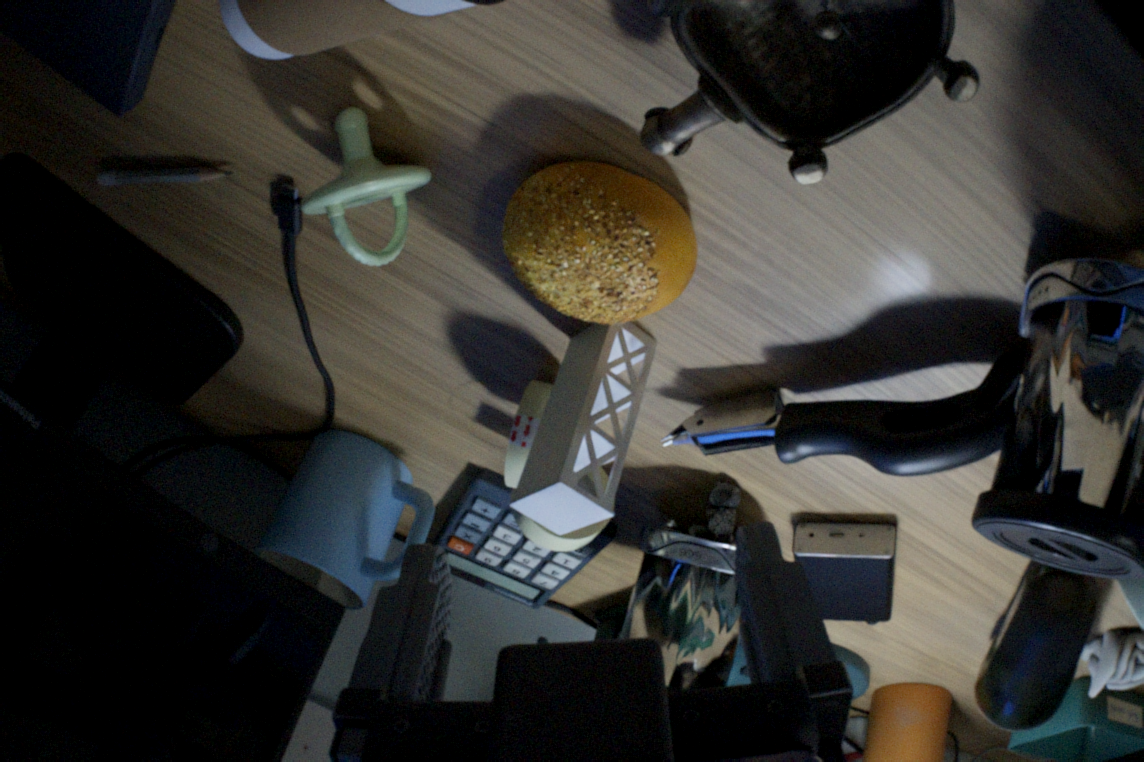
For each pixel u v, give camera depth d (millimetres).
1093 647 483
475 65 276
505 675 142
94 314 477
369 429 508
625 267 290
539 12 252
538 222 290
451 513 559
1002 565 441
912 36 208
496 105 288
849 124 226
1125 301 219
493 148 305
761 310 335
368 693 178
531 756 122
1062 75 208
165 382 521
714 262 322
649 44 252
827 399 368
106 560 402
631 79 265
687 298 342
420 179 299
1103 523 202
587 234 285
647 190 284
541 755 123
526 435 380
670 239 289
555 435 334
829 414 339
